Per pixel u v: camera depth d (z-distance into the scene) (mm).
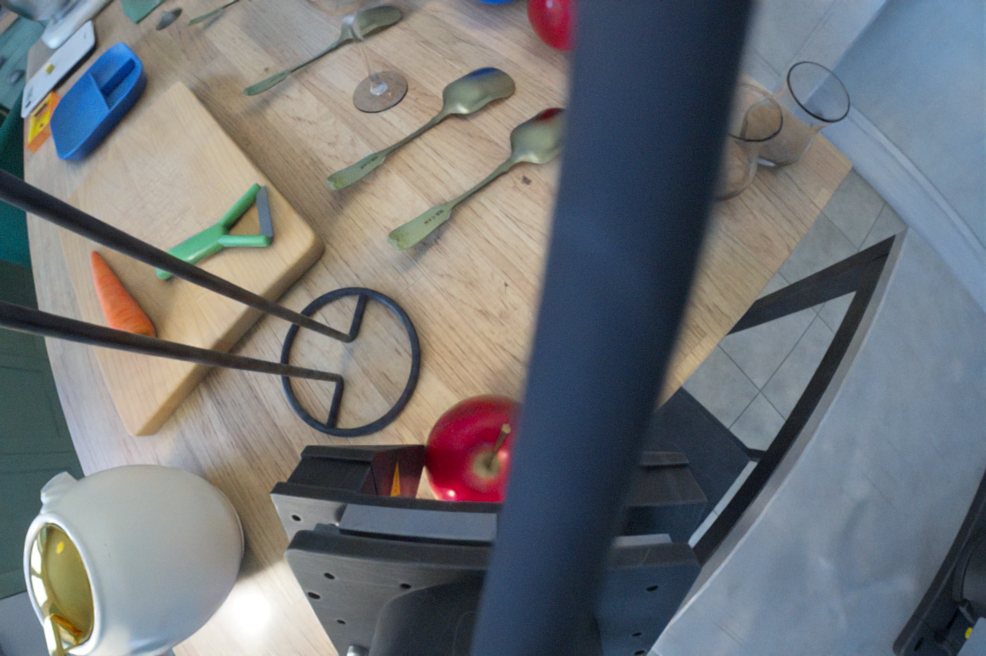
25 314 63
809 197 252
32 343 1172
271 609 229
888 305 202
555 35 283
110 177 331
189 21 394
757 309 424
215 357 134
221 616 231
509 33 327
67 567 126
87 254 308
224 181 298
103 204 322
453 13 345
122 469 187
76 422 289
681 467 100
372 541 78
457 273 273
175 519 178
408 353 263
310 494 92
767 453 226
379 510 87
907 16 641
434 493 184
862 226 1093
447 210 275
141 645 135
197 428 270
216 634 228
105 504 154
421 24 346
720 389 1049
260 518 247
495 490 169
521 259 269
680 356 239
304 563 77
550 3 257
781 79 1006
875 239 1074
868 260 248
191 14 433
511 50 321
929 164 867
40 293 339
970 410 171
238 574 222
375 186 300
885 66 809
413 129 310
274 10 394
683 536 93
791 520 182
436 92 317
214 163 306
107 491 162
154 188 312
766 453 227
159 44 426
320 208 302
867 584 161
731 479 711
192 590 166
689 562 68
